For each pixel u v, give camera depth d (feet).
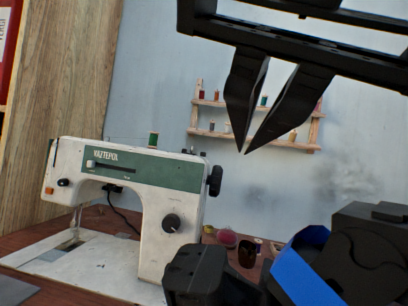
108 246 1.425
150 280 1.093
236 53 0.339
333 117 2.054
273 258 1.647
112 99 2.453
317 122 2.025
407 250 0.229
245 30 0.311
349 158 2.014
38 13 1.462
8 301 0.841
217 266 0.419
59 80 1.720
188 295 0.381
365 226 0.263
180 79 2.323
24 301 0.863
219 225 2.193
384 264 0.234
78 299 0.920
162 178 1.099
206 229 1.997
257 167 2.154
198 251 0.484
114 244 1.467
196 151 2.264
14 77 1.385
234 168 2.192
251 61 0.332
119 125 2.425
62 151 1.210
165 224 1.037
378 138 1.979
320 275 0.295
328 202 2.030
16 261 1.112
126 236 1.598
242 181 2.172
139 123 2.384
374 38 2.017
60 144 1.214
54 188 1.210
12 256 1.150
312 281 0.302
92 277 1.078
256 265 1.488
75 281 1.029
